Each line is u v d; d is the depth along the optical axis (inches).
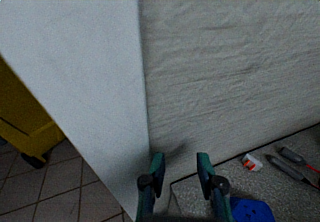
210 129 8.57
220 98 6.75
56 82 3.02
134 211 12.60
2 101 33.36
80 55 2.84
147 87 4.75
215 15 3.94
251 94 7.57
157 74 4.55
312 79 9.08
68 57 2.79
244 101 7.80
